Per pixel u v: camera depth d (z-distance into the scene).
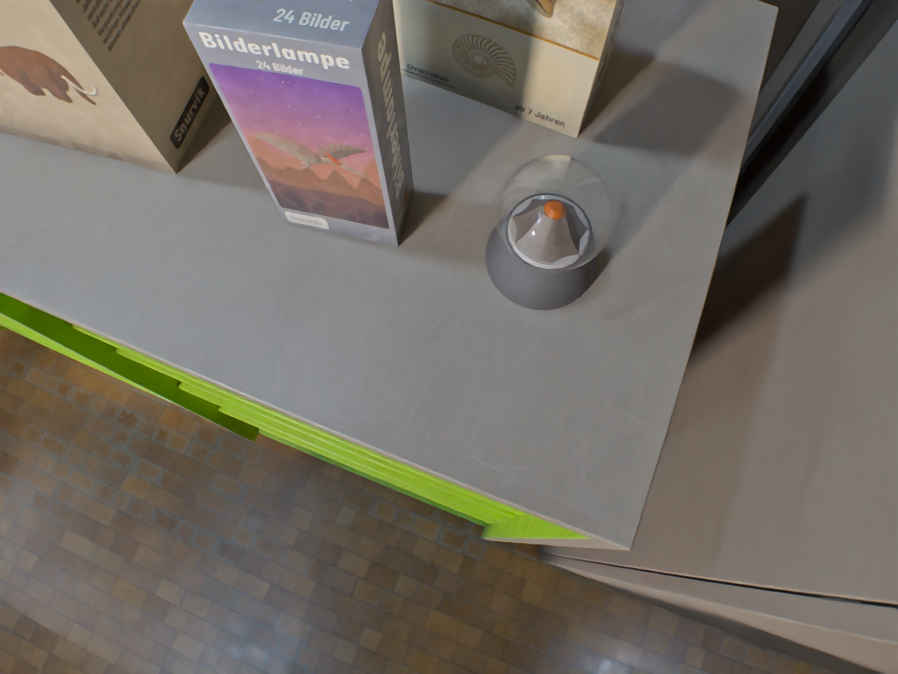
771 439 0.537
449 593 1.713
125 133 0.364
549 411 0.349
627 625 1.676
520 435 0.346
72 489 1.814
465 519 1.773
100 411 1.886
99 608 1.710
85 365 1.931
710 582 0.553
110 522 1.784
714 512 0.603
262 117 0.282
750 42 0.426
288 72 0.246
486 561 1.737
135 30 0.322
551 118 0.395
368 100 0.252
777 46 0.785
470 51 0.372
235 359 0.362
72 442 1.857
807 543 0.414
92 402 1.895
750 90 0.413
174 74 0.367
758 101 0.861
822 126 0.680
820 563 0.389
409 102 0.413
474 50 0.370
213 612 1.706
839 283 0.511
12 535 1.774
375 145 0.282
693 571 0.596
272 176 0.333
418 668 1.655
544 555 1.590
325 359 0.361
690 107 0.409
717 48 0.424
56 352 1.946
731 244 0.907
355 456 1.187
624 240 0.380
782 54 0.793
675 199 0.388
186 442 1.853
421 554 1.746
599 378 0.354
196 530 1.775
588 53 0.332
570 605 1.696
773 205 0.768
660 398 0.350
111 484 1.818
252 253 0.382
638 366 0.356
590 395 0.352
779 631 0.568
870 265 0.466
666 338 0.361
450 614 1.696
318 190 0.337
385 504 1.789
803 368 0.524
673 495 0.750
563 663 1.651
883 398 0.387
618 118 0.407
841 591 0.355
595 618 1.684
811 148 0.694
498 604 1.701
